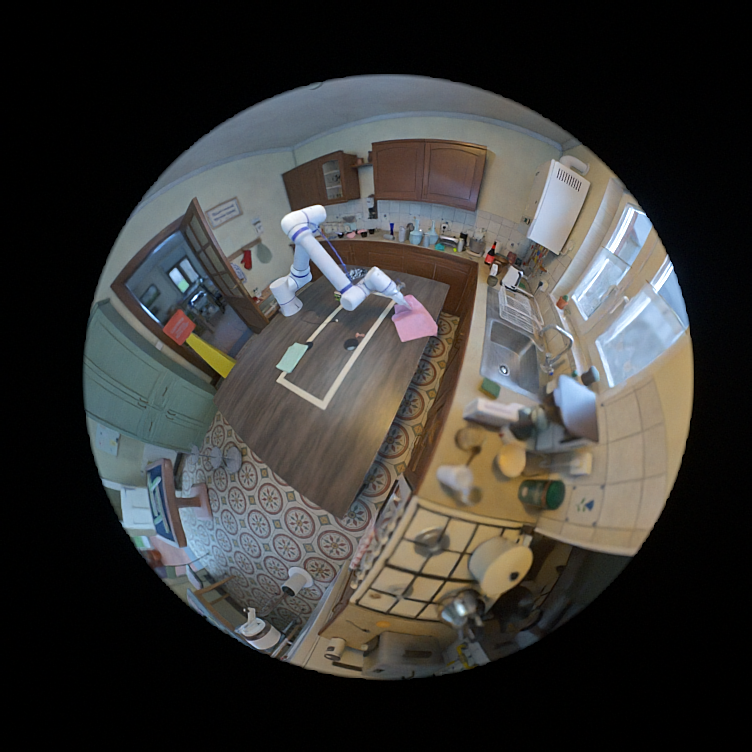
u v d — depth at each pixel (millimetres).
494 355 935
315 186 1117
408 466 1136
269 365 915
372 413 771
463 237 1374
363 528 1021
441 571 318
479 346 755
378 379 856
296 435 714
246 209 916
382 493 1180
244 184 602
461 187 812
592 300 409
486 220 1162
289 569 698
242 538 779
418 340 978
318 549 883
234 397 805
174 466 912
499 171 560
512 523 378
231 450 1247
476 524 408
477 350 743
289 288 992
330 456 673
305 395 816
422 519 439
